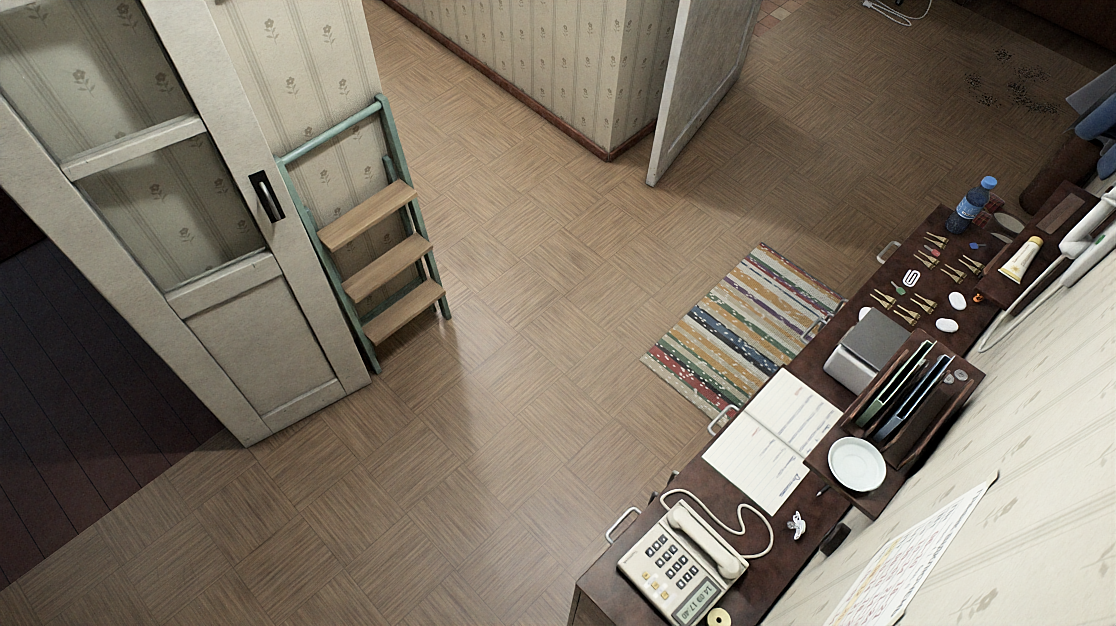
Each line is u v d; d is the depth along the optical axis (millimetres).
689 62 2742
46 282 2815
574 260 2931
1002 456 785
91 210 1475
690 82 2888
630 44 2752
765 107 3449
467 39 3470
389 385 2608
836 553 1322
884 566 879
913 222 3081
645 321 2780
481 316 2776
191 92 1407
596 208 3083
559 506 2382
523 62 3245
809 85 3541
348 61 1822
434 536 2320
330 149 1966
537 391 2608
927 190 3182
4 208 3004
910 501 1064
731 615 1509
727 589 1508
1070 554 448
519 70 3307
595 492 2411
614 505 2388
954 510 782
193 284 1797
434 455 2468
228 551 2281
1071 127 2570
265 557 2273
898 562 833
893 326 1861
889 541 970
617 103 2966
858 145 3324
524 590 2237
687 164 3235
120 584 2220
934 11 3889
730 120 3395
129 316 1738
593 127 3157
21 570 2236
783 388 1796
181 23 1300
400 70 3533
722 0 2720
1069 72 3639
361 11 1755
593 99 3035
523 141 3290
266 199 1705
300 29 1663
